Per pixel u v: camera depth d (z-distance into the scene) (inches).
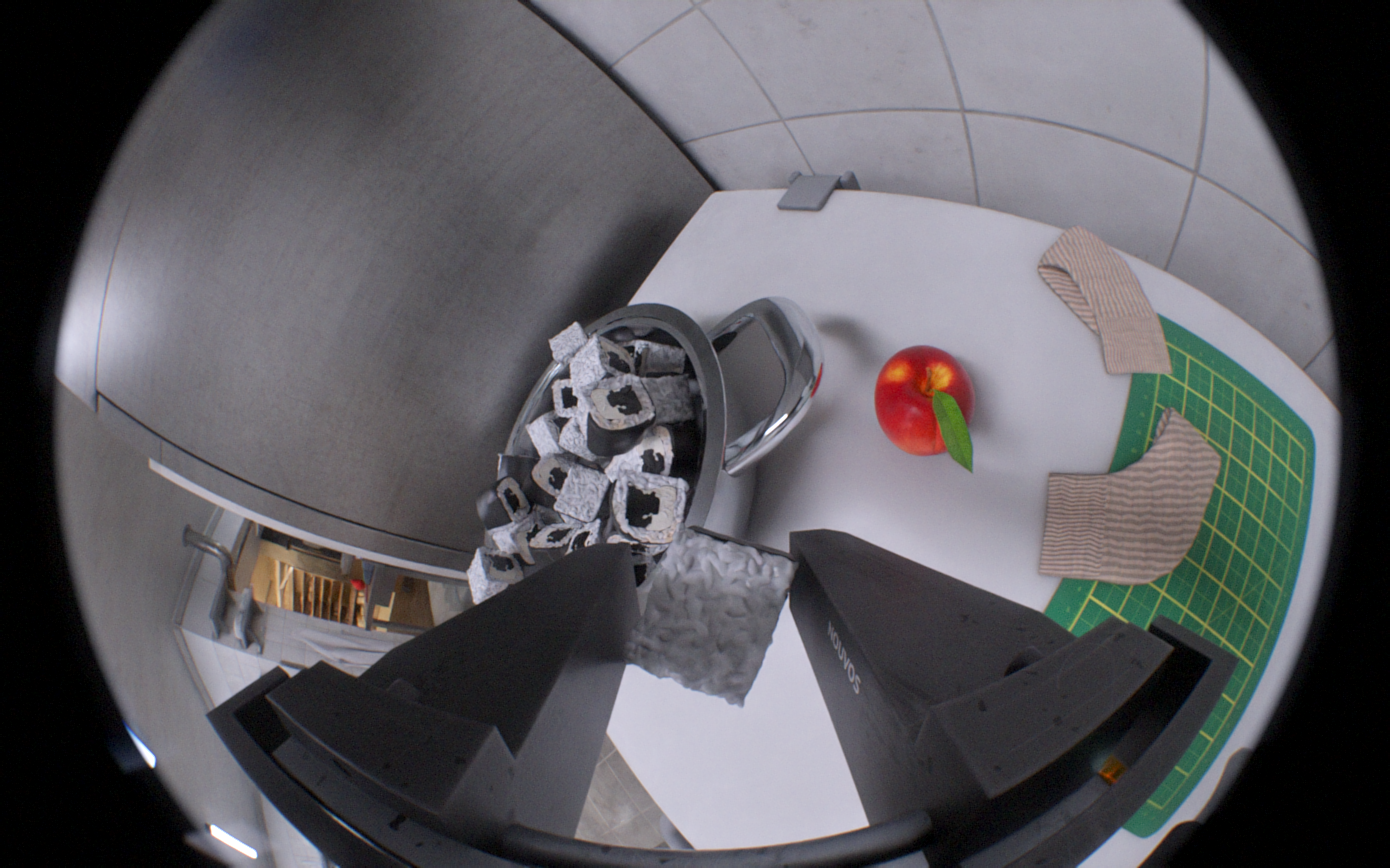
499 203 16.49
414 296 15.82
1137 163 3.54
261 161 5.60
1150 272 4.17
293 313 11.05
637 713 9.68
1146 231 5.07
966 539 6.56
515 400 22.67
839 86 10.72
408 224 13.78
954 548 6.67
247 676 28.83
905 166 13.00
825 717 6.73
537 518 11.31
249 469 11.02
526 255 19.00
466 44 9.78
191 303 5.27
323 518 15.87
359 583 53.27
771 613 2.82
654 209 22.46
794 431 10.38
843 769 5.78
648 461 8.74
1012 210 10.55
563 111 15.59
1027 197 9.30
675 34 11.35
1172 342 3.61
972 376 7.63
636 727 9.46
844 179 12.38
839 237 11.86
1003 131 7.53
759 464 10.47
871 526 8.10
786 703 7.43
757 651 2.68
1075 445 5.42
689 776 7.73
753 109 15.01
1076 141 5.24
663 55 13.21
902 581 2.37
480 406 21.23
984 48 4.90
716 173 23.17
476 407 21.08
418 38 7.80
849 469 8.98
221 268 6.37
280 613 49.35
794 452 10.15
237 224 6.19
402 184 12.44
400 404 17.63
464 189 14.83
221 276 6.55
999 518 6.22
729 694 2.57
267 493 12.38
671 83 15.43
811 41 8.97
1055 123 5.41
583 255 21.19
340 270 12.22
